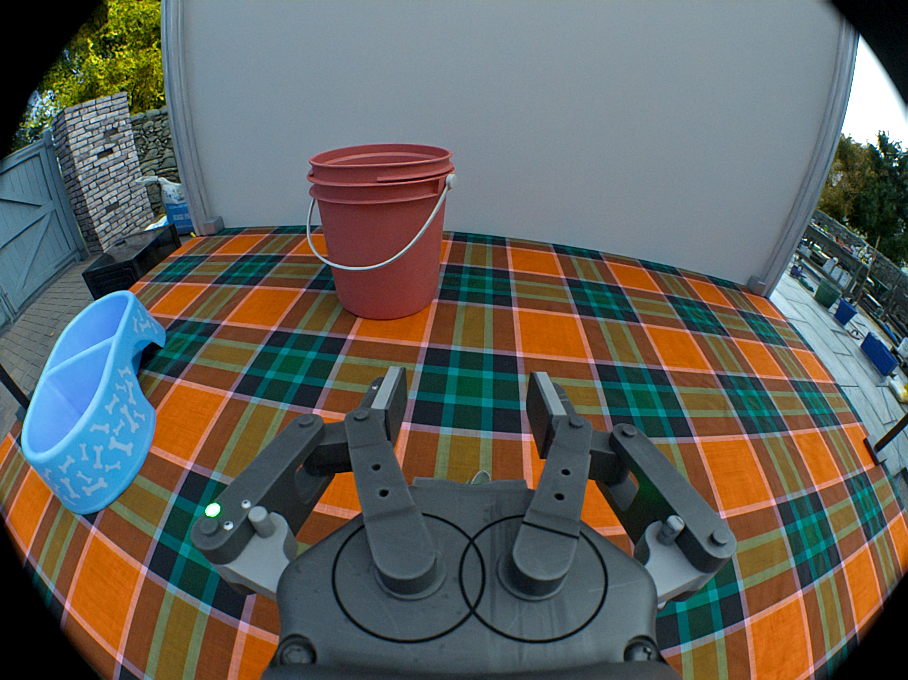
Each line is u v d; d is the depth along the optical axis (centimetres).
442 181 31.2
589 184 54.9
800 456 26.3
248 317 38.9
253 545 5.7
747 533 20.2
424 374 34.2
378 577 5.0
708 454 27.7
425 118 48.9
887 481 19.2
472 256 56.1
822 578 13.7
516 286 49.4
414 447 27.4
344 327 38.9
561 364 37.0
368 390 12.7
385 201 28.8
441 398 31.9
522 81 43.3
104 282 97.8
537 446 12.3
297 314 40.2
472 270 52.1
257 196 58.9
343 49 39.5
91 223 190.4
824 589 12.6
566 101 44.9
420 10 35.1
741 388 35.7
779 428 30.0
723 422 31.0
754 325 49.6
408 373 34.1
